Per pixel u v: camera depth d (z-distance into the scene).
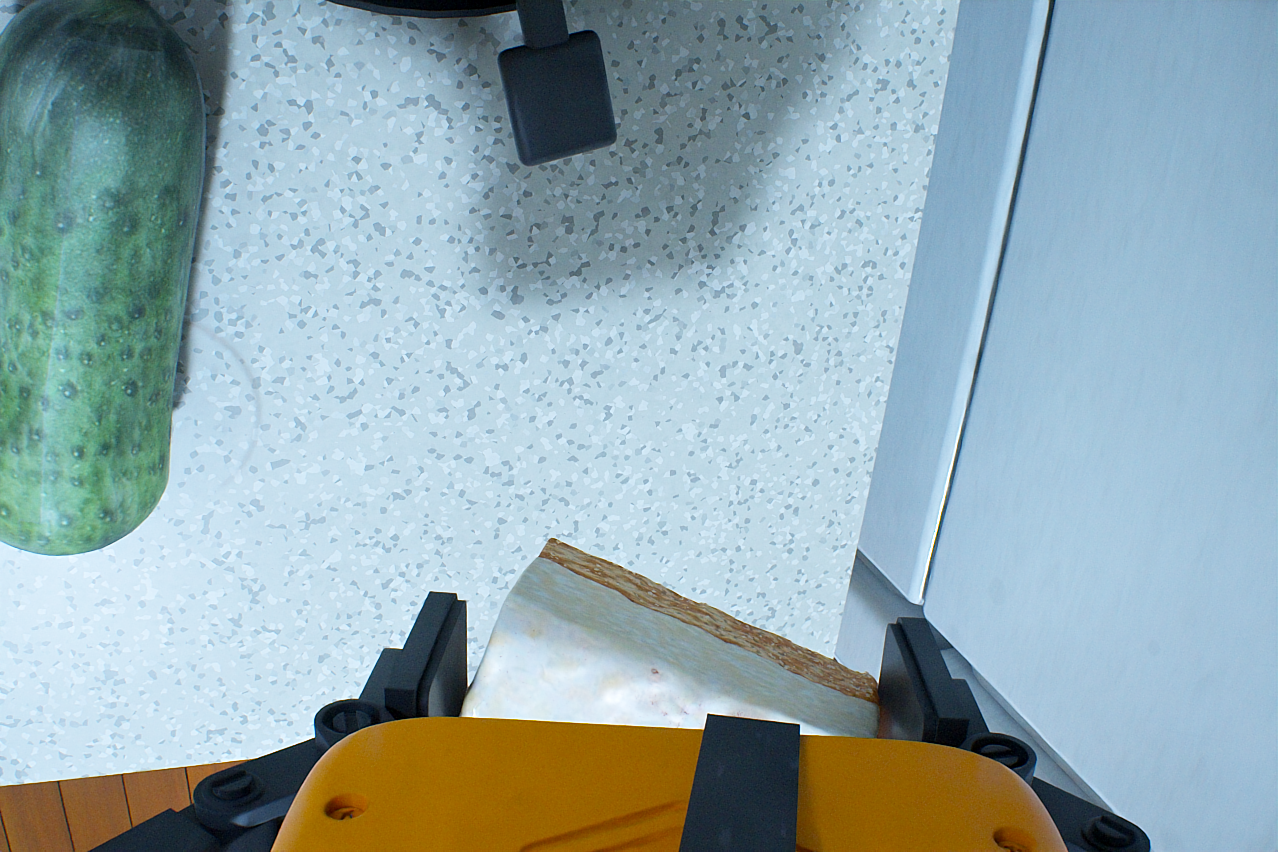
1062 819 0.168
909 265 0.380
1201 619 0.322
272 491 0.333
